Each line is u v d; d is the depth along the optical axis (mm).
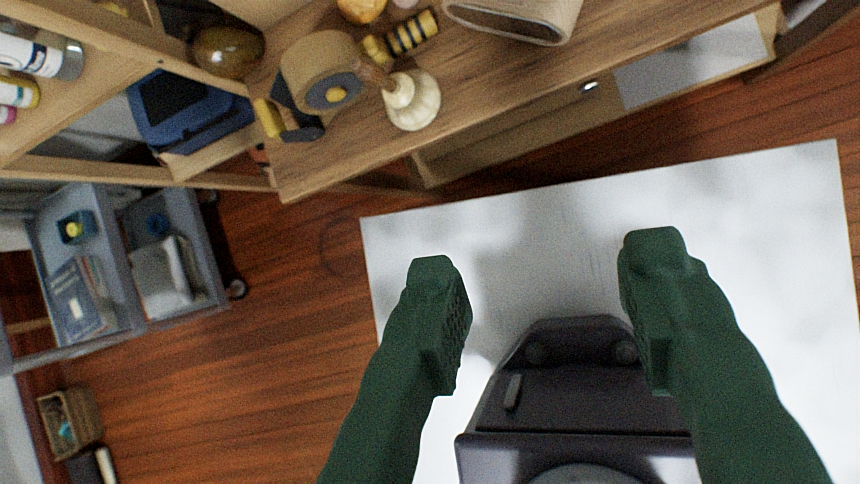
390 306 566
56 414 1942
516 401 367
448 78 538
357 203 1428
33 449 1866
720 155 1072
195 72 626
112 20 508
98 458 1912
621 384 370
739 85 1047
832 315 408
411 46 533
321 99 512
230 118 907
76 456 1907
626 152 1143
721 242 434
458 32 529
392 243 558
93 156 1496
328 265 1485
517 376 404
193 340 1727
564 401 354
